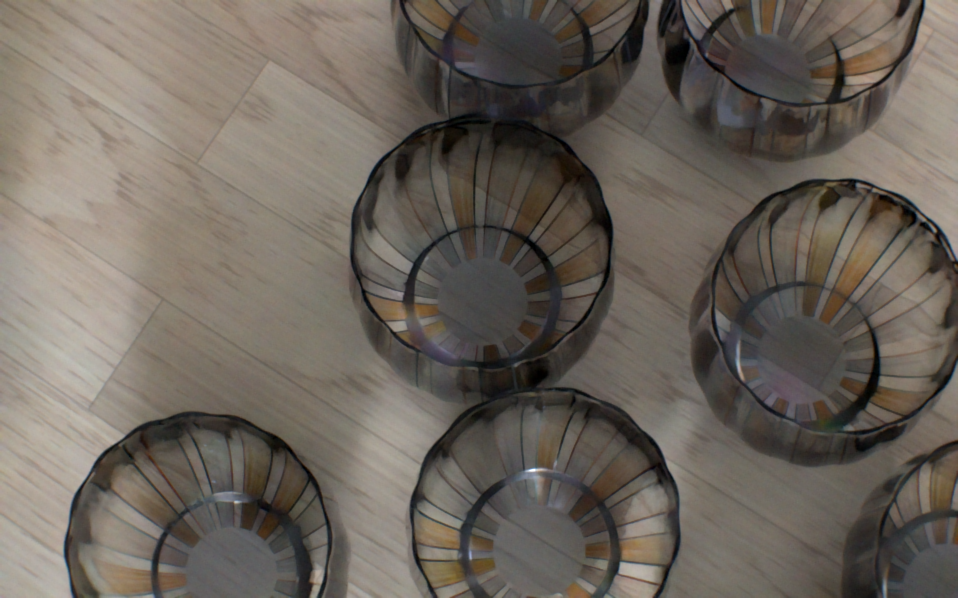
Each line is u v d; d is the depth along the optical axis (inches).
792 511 25.46
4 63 27.04
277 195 26.54
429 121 26.77
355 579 25.30
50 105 26.88
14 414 25.86
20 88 26.95
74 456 25.72
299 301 26.19
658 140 26.68
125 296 26.23
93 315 26.17
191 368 25.99
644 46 27.00
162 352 26.04
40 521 25.51
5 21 27.19
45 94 26.92
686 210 26.44
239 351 26.03
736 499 25.51
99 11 27.21
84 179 26.62
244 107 26.85
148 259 26.35
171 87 26.93
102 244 26.40
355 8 27.18
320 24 27.12
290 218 26.46
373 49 27.03
